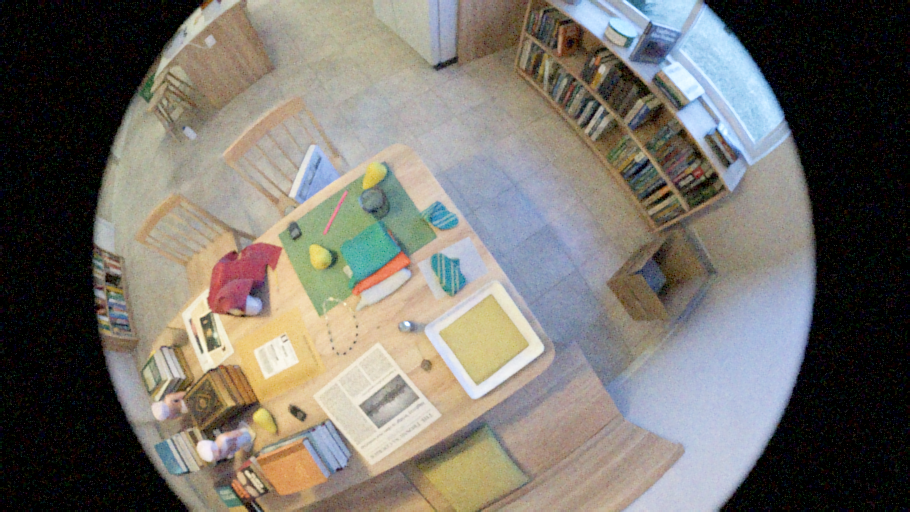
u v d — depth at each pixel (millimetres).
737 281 1327
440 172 1823
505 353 898
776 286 899
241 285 811
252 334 903
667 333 1578
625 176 1721
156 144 1941
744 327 966
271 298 928
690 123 1068
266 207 1784
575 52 1546
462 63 1974
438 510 1053
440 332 907
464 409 871
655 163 1402
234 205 1790
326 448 732
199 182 1832
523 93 1948
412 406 866
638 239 1756
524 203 1789
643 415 1101
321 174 1150
